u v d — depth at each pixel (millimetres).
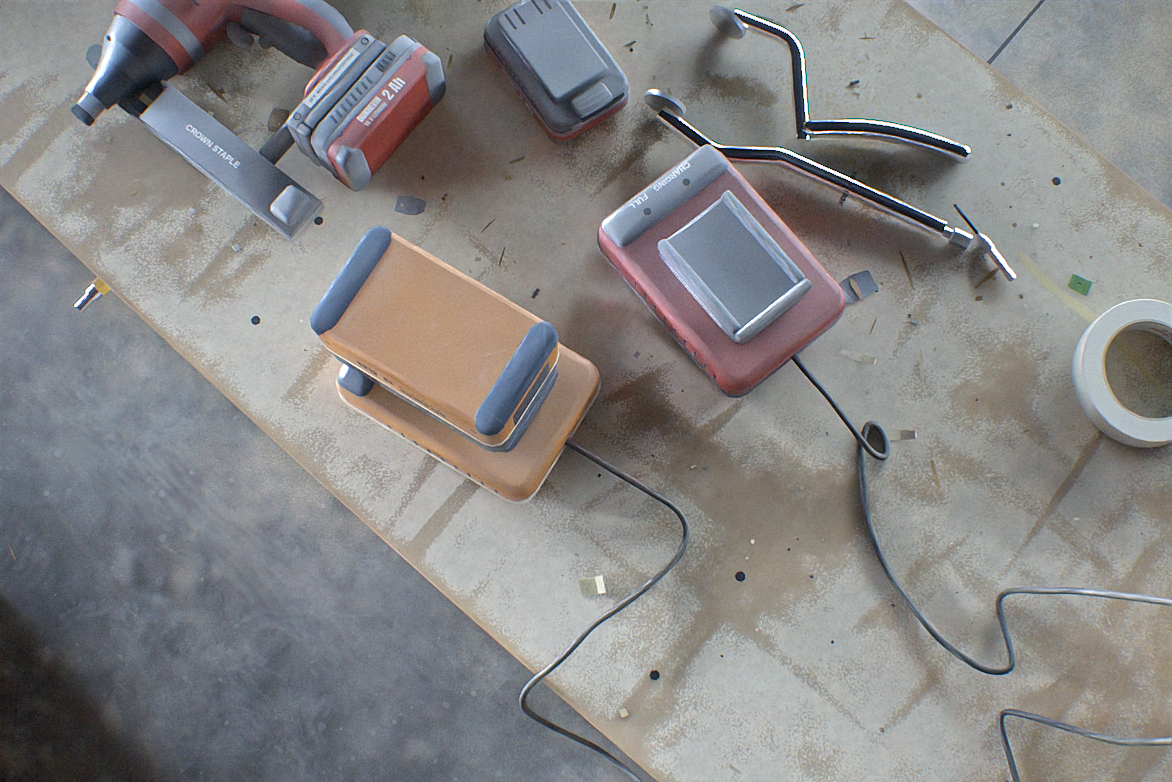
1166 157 2151
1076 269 1113
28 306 2096
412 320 950
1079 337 1100
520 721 1954
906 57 1156
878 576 1056
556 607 1052
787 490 1072
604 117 1133
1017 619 1048
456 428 994
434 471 1076
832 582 1056
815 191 1128
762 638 1046
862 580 1056
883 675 1039
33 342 2082
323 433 1083
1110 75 2184
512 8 1126
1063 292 1108
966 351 1097
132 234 1121
